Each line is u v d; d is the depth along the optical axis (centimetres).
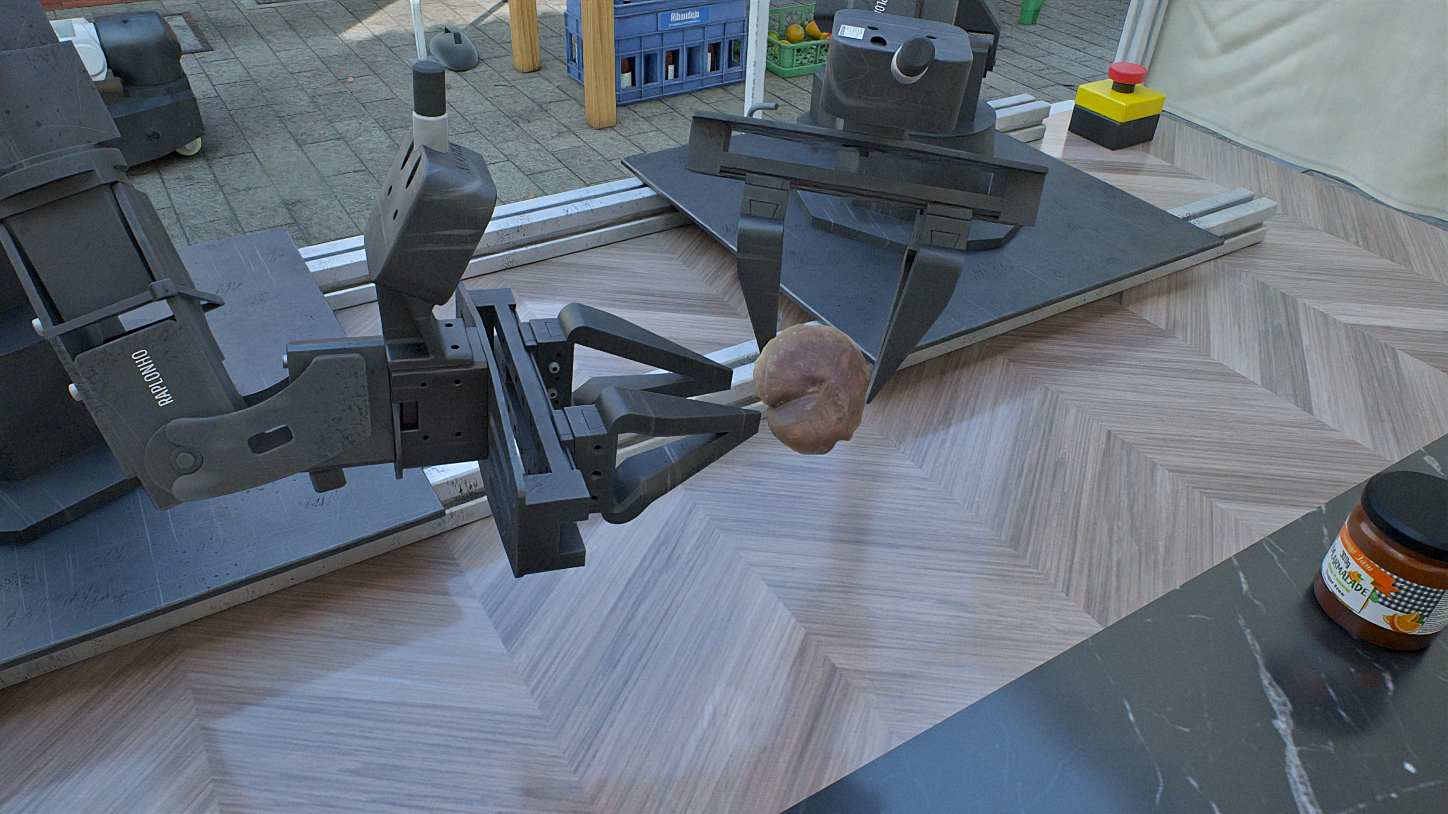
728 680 52.1
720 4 320.3
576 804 46.2
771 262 42.8
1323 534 62.6
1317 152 108.8
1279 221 98.9
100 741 47.9
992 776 48.0
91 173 32.8
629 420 37.0
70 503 53.0
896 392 73.3
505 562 58.2
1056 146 112.5
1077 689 52.3
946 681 52.5
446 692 50.9
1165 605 57.3
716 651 53.6
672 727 49.7
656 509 62.3
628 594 56.6
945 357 77.2
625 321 43.9
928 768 48.3
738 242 42.4
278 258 76.5
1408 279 90.2
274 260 76.2
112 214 33.4
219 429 34.0
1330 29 103.7
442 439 38.0
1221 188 104.9
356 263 78.1
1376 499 53.4
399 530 54.1
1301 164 110.3
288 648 52.7
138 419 33.6
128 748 47.6
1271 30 108.7
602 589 56.8
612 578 57.5
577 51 327.4
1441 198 100.0
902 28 34.6
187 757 47.4
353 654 52.5
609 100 299.5
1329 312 84.9
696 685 51.8
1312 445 70.0
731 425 41.2
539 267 86.2
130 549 51.7
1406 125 99.9
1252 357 78.8
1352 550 54.7
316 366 34.9
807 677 52.4
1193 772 48.6
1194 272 89.8
